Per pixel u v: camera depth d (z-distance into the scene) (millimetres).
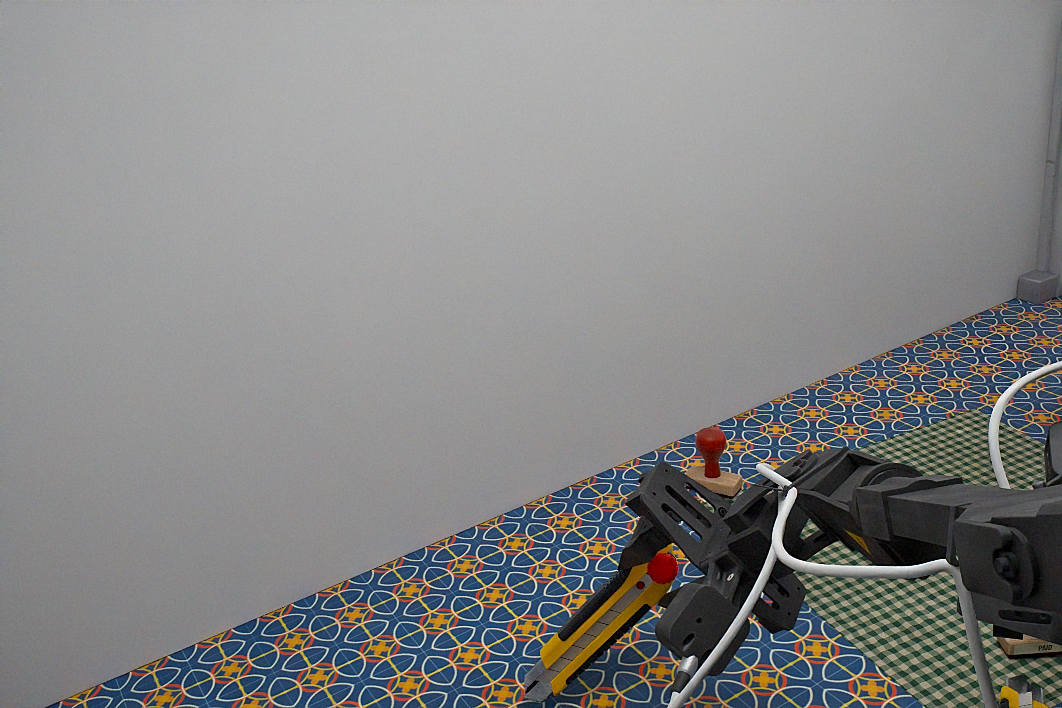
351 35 873
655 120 1068
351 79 885
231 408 919
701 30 1064
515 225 1017
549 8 964
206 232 860
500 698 867
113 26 776
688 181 1117
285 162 877
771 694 840
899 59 1231
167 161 826
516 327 1056
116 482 884
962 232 1397
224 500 943
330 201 909
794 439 1206
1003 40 1320
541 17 962
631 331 1139
